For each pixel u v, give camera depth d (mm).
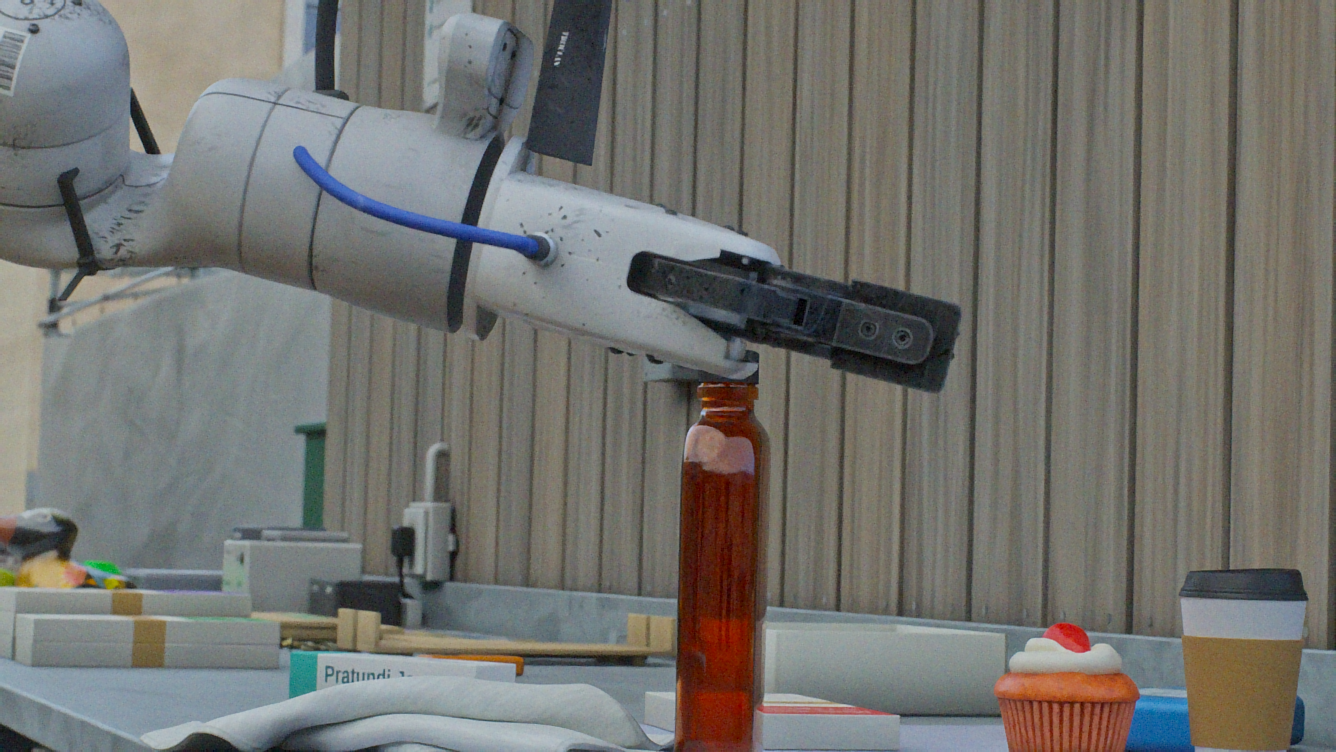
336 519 4125
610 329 957
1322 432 1782
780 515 2587
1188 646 1438
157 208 1005
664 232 954
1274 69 1853
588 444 3096
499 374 3413
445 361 3641
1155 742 1607
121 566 9598
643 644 2709
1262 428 1846
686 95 2863
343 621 2627
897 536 2354
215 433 8201
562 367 3191
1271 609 1417
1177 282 1954
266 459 7598
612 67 3079
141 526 9308
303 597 3498
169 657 2353
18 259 1022
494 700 1453
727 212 2744
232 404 8028
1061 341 2105
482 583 3438
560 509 3175
